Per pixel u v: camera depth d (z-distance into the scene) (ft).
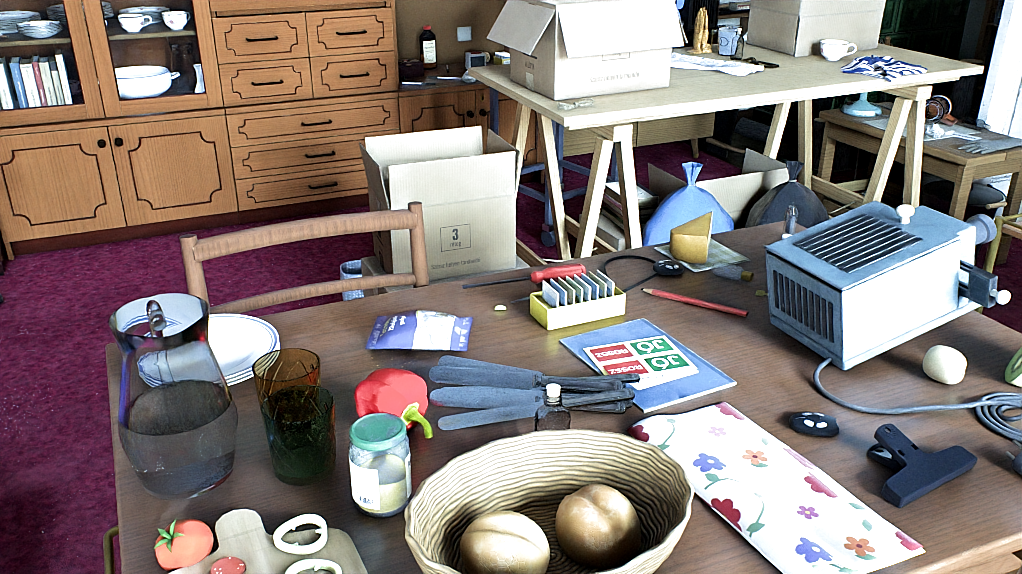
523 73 8.868
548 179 10.417
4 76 10.874
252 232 4.471
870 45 10.554
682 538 2.994
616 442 3.095
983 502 3.163
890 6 13.622
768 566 2.877
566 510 2.875
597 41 8.193
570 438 3.119
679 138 14.632
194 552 2.803
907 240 3.901
